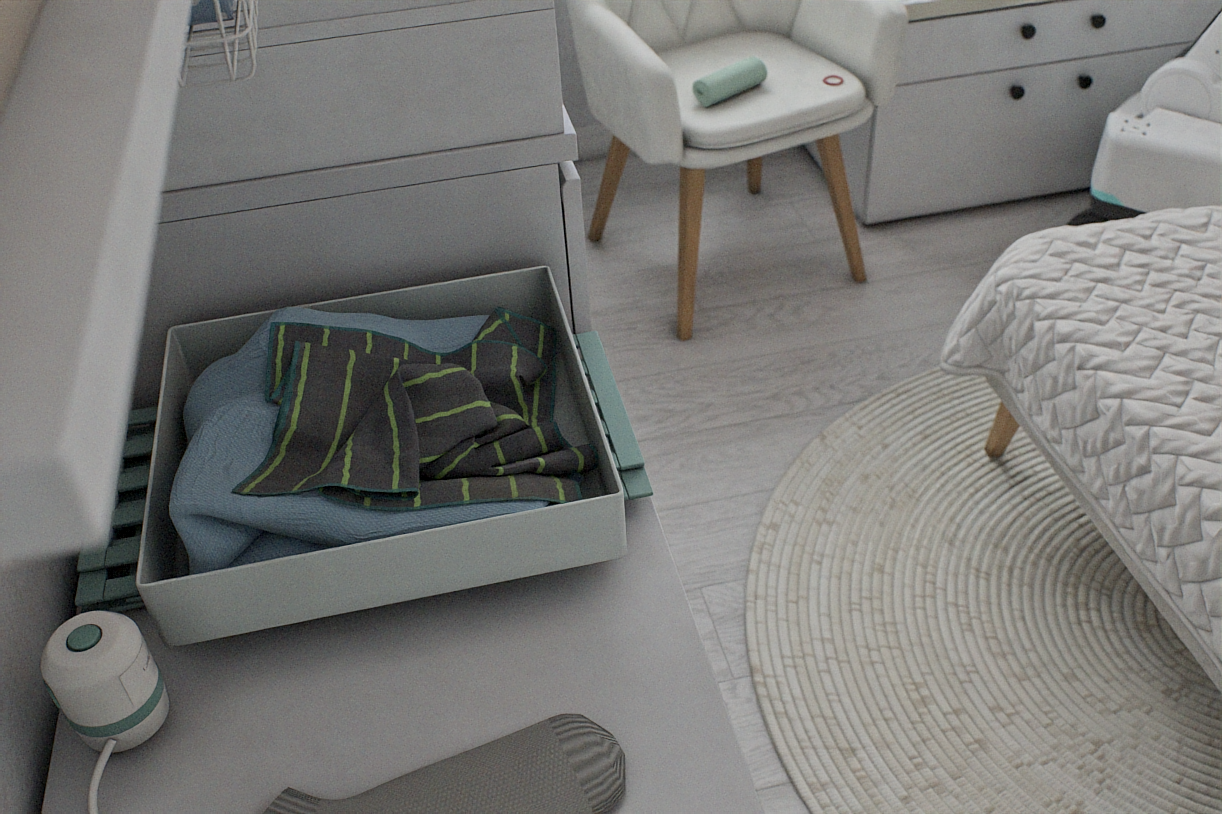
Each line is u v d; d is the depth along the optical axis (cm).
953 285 258.5
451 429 93.5
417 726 84.1
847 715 173.6
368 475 88.5
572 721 82.8
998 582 191.7
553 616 91.3
